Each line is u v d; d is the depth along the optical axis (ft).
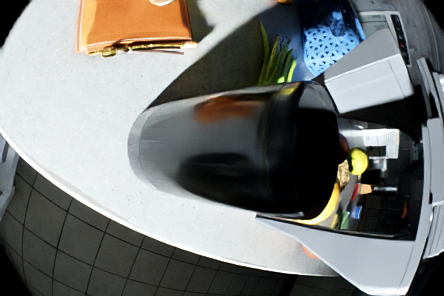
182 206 0.599
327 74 0.310
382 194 2.990
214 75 0.681
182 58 0.592
